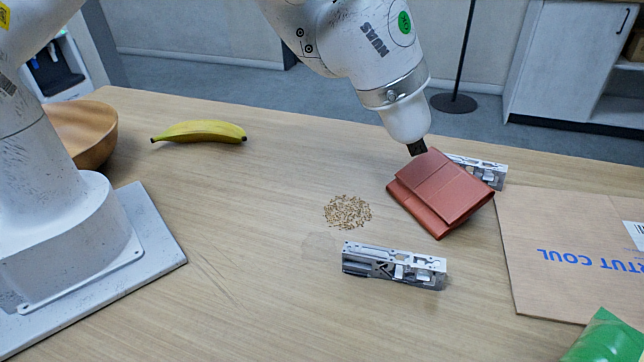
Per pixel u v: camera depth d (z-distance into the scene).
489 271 0.385
